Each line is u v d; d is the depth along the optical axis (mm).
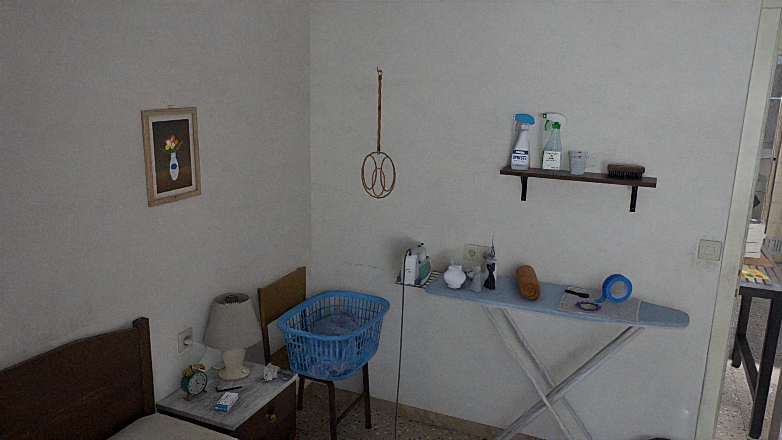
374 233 3157
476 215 2920
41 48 1776
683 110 2485
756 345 4300
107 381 2080
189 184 2386
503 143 2800
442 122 2894
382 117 3009
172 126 2271
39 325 1872
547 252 2821
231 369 2535
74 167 1921
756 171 2427
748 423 3325
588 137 2649
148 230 2234
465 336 3071
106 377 2074
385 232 3131
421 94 2907
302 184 3174
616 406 2839
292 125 3026
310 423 3222
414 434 3146
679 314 2448
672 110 2500
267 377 2499
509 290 2672
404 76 2922
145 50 2127
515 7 2660
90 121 1955
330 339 2628
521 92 2723
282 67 2891
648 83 2515
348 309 3174
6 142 1713
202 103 2419
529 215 2820
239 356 2520
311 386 3489
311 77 3119
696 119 2473
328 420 3253
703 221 2538
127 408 2177
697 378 2673
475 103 2814
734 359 3957
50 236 1872
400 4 2859
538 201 2790
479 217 2916
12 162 1735
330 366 2675
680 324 2362
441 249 3027
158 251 2292
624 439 2856
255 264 2872
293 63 2972
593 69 2587
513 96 2740
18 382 1779
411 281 2706
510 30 2688
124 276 2155
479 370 3078
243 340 2450
